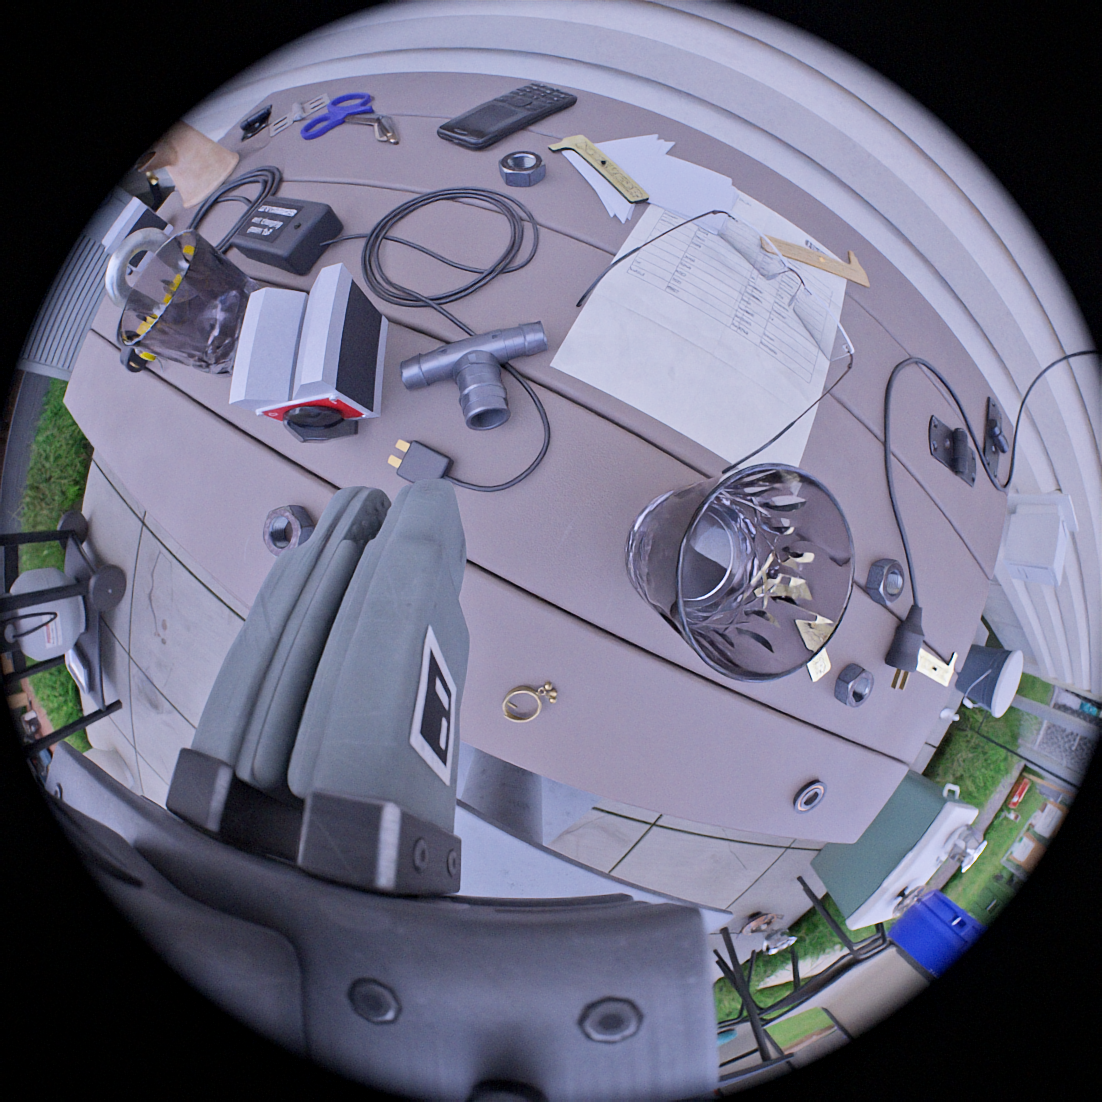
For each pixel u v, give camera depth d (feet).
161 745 2.612
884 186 0.577
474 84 0.597
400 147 0.619
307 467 0.691
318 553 0.213
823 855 2.922
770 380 0.708
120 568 2.447
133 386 0.627
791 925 3.178
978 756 2.824
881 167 0.511
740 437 0.715
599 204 0.664
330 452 0.686
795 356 0.706
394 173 0.630
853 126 0.432
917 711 0.801
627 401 0.702
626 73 0.647
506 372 0.692
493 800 1.746
